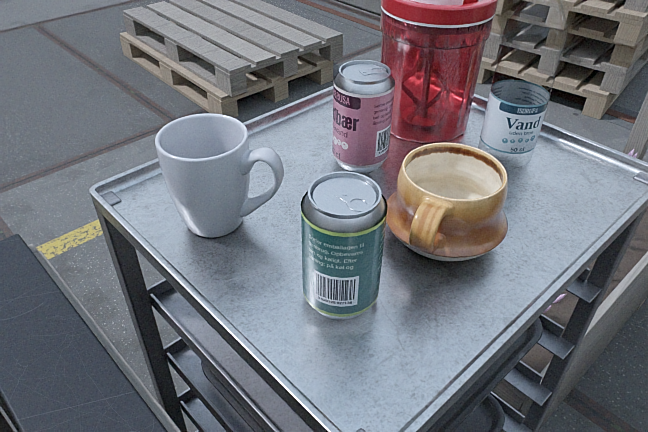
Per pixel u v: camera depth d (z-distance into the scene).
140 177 0.614
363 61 0.596
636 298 1.672
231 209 0.512
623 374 1.689
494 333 0.447
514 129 0.603
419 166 0.538
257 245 0.529
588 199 0.592
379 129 0.589
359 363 0.423
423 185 0.568
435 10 0.567
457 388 0.392
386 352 0.432
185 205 0.500
